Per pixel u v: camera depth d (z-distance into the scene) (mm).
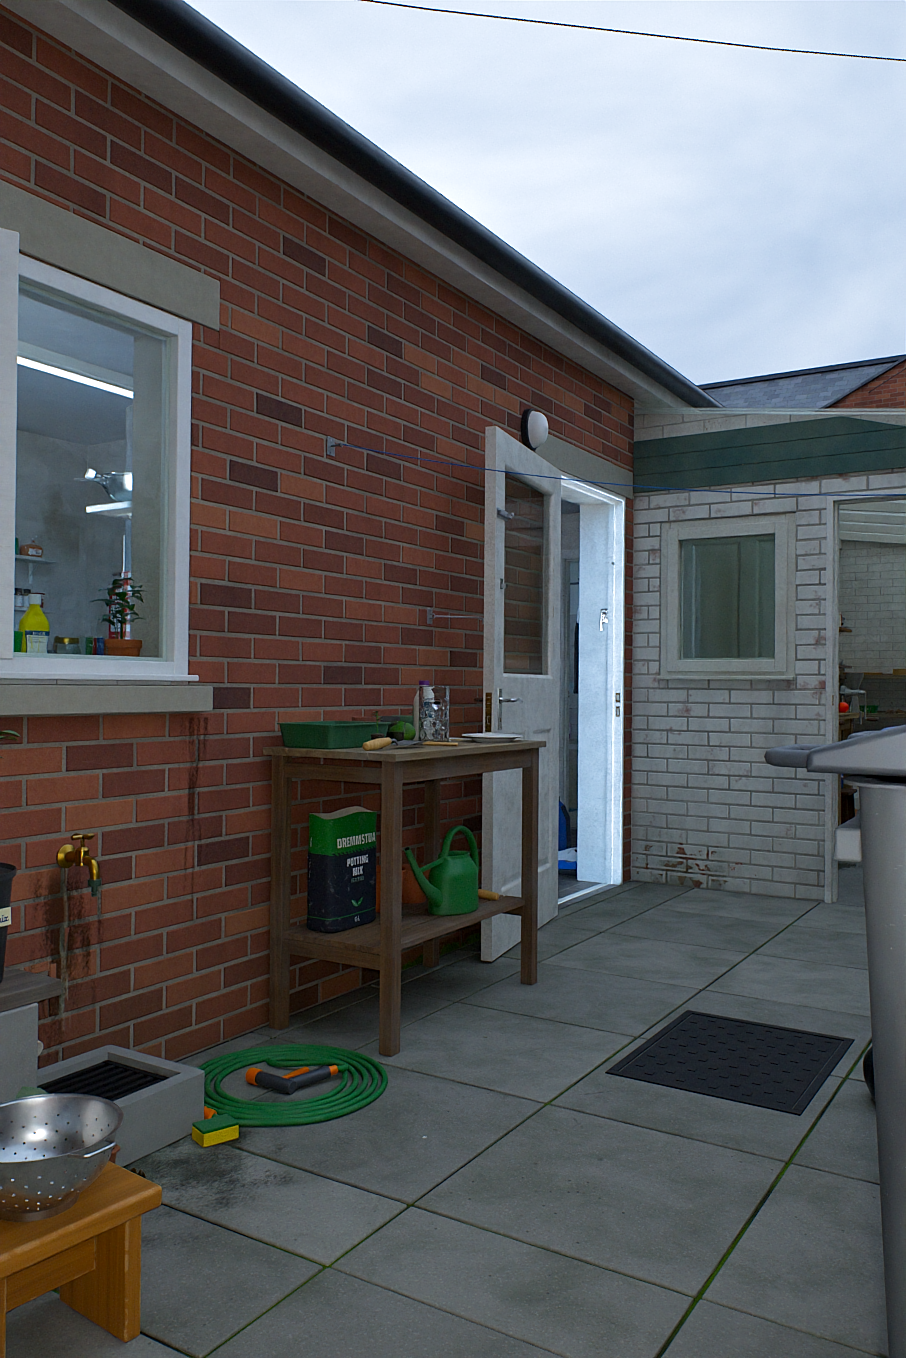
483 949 3994
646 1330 1720
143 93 2824
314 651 3435
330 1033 3174
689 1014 3373
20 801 2505
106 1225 1625
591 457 5272
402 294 3860
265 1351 1655
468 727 4266
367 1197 2158
